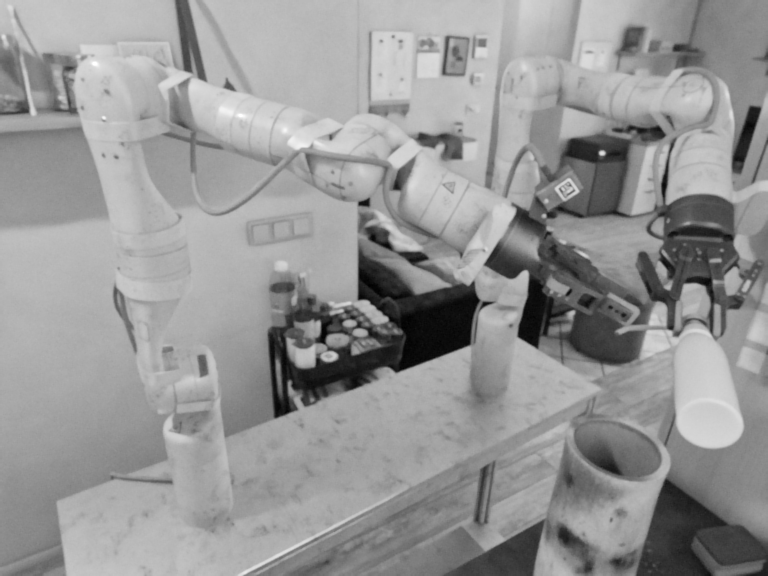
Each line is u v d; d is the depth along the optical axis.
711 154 0.661
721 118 0.705
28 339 1.522
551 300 3.119
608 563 0.661
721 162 0.657
